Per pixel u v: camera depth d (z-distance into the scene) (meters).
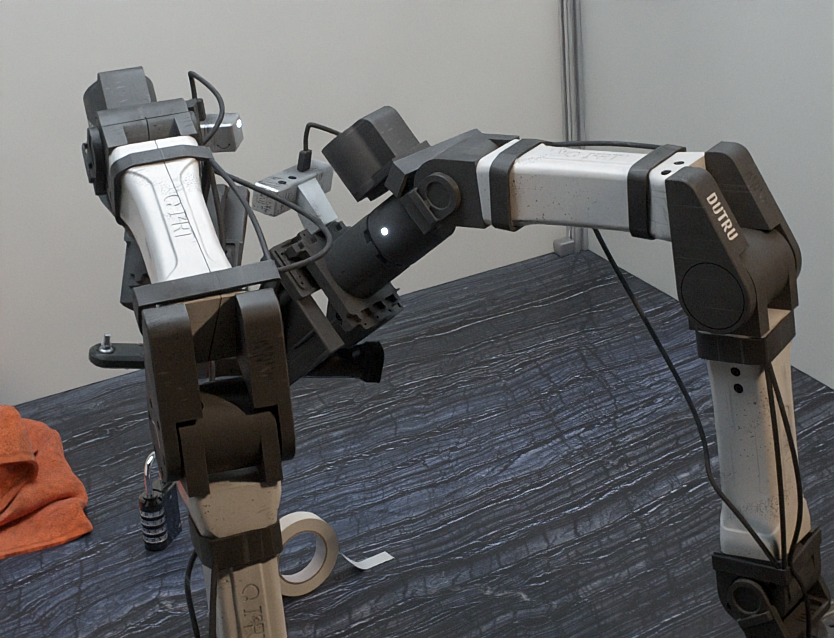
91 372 2.512
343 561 2.133
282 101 2.518
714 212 1.652
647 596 2.042
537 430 2.354
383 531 2.181
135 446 2.373
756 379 1.699
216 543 1.510
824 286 2.363
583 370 2.477
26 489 2.227
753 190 1.696
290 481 2.284
